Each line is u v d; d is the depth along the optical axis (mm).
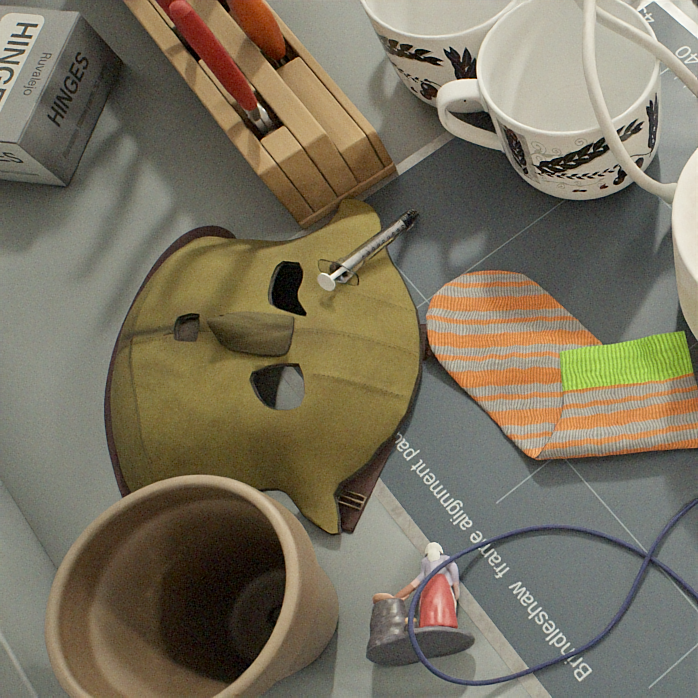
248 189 539
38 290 520
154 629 397
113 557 378
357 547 459
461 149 544
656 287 505
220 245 495
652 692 428
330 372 449
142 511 375
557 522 459
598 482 466
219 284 465
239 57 501
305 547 369
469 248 519
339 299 464
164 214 535
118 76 574
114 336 507
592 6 454
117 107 565
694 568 448
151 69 575
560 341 491
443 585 432
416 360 484
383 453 475
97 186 544
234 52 502
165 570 402
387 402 468
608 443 459
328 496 458
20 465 482
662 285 506
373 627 421
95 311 514
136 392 449
